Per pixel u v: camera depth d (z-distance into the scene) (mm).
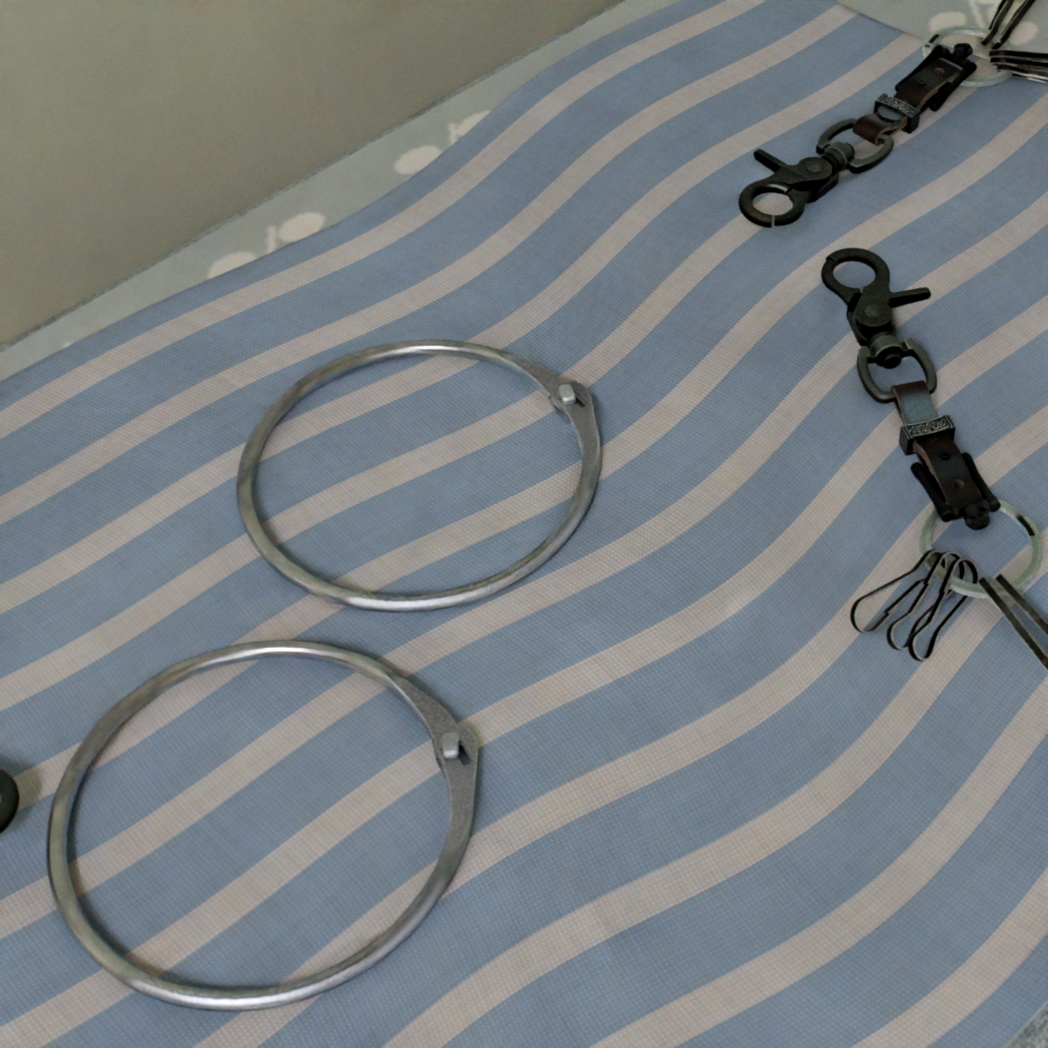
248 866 476
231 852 479
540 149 672
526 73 703
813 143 678
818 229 647
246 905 469
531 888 474
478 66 816
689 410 588
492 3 803
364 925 466
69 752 498
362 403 587
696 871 479
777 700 515
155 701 509
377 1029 447
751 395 593
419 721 507
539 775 497
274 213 647
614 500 562
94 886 471
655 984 457
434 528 553
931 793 496
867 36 722
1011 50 705
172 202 728
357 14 750
